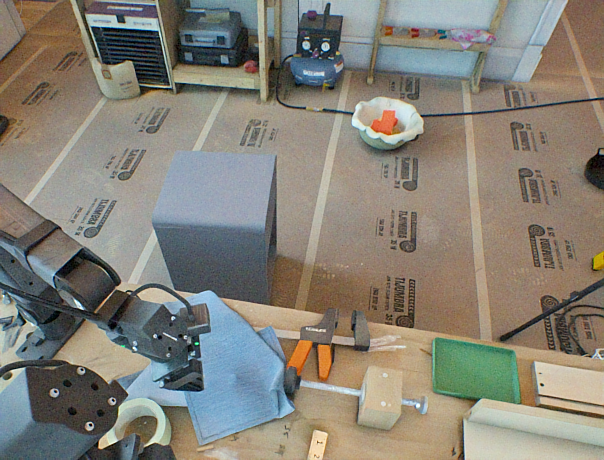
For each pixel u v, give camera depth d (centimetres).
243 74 278.8
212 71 282.0
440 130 268.1
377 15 283.9
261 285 171.4
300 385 77.8
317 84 287.8
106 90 291.2
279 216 229.4
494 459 72.8
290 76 307.9
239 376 82.1
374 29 291.1
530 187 237.4
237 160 162.2
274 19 288.2
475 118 274.3
